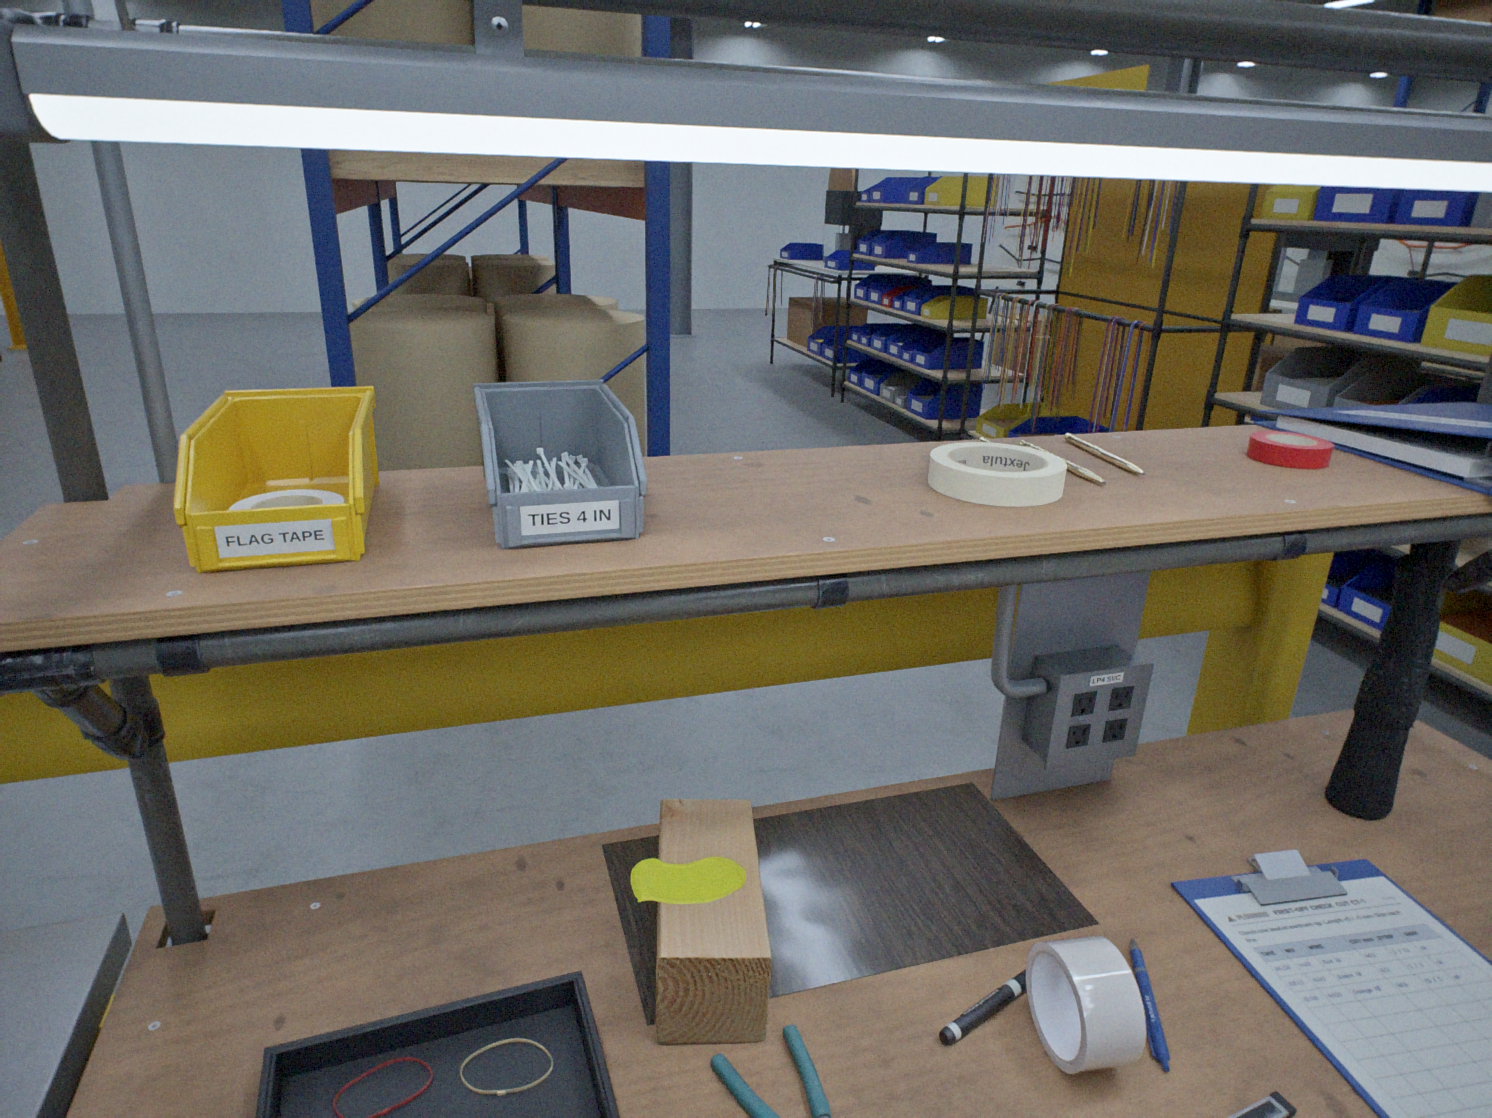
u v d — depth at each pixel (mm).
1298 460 863
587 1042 722
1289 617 1405
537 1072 721
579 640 1121
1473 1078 738
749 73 387
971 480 739
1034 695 990
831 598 654
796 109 391
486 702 1094
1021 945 862
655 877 801
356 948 838
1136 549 726
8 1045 736
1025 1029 775
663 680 1153
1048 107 423
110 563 582
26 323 650
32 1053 730
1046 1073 736
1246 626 1429
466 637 590
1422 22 477
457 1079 713
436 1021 741
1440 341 2797
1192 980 828
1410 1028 781
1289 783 1116
